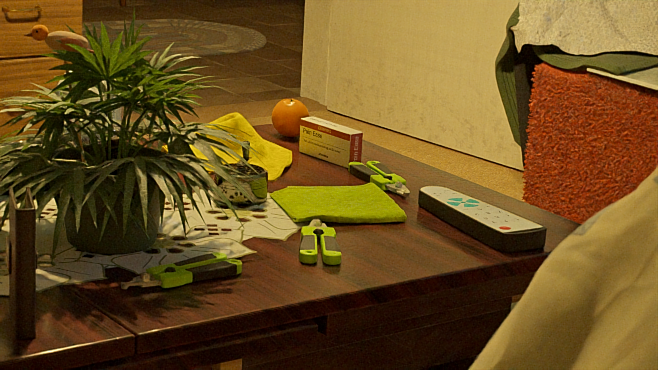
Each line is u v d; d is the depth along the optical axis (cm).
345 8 463.5
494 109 423.1
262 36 593.4
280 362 147.6
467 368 164.8
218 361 138.1
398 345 156.4
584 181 356.7
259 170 174.3
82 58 149.5
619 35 359.3
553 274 61.1
